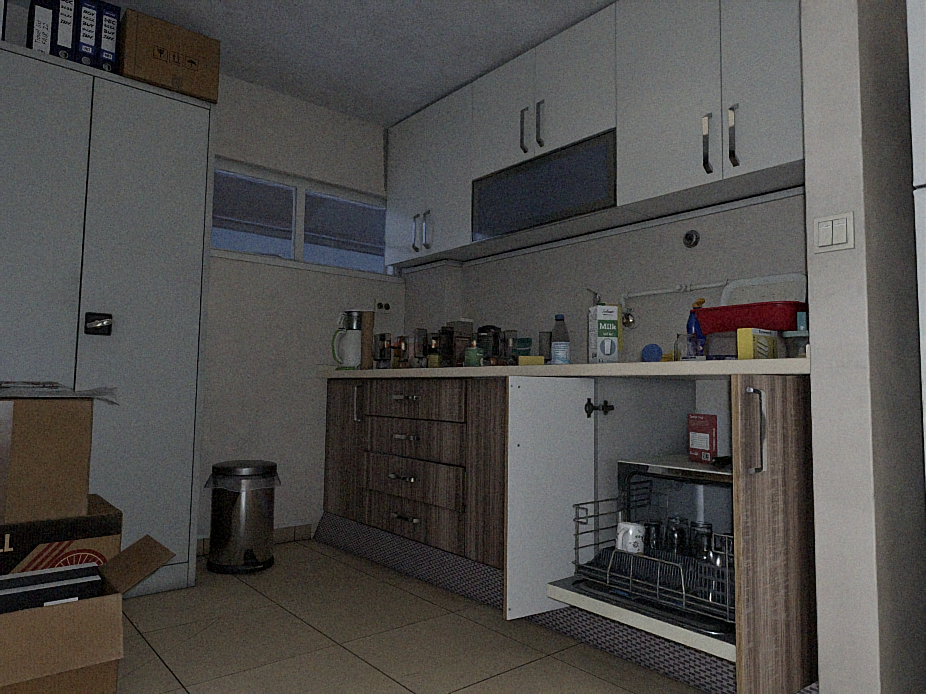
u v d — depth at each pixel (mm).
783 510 1390
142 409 2396
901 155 1567
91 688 1488
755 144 2023
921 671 1472
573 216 2594
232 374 3079
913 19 1342
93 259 2315
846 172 1401
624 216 2577
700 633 1414
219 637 1985
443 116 3329
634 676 1758
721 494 2178
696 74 2201
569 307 2932
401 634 2032
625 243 2712
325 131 3476
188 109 2561
